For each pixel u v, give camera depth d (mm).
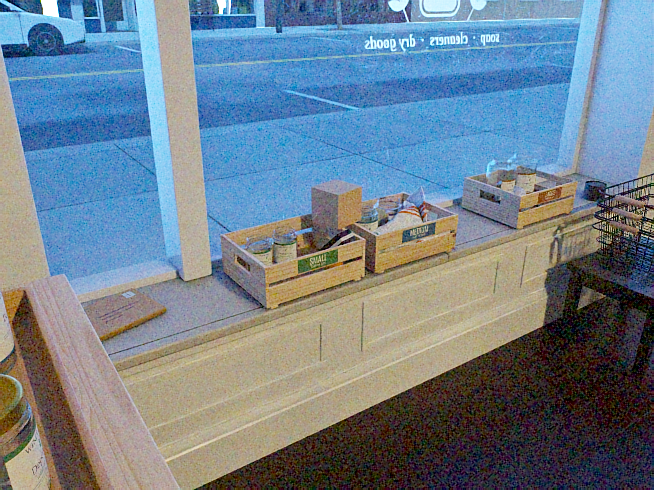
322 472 1495
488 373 1887
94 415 524
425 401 1757
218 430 1430
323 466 1514
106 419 519
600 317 2215
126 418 521
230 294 1444
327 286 1462
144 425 513
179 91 1325
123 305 1362
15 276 1043
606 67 2222
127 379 1248
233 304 1398
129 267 1534
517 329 2062
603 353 1993
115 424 513
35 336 628
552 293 2124
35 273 1062
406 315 1710
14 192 995
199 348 1311
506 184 1909
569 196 1980
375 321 1641
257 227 1561
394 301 1658
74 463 460
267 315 1365
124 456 478
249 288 1427
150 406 1305
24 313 664
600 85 2259
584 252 2183
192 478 1427
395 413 1706
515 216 1832
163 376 1289
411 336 1758
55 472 451
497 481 1468
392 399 1765
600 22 2188
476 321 1910
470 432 1632
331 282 1463
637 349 1841
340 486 1452
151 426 1326
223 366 1385
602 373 1888
